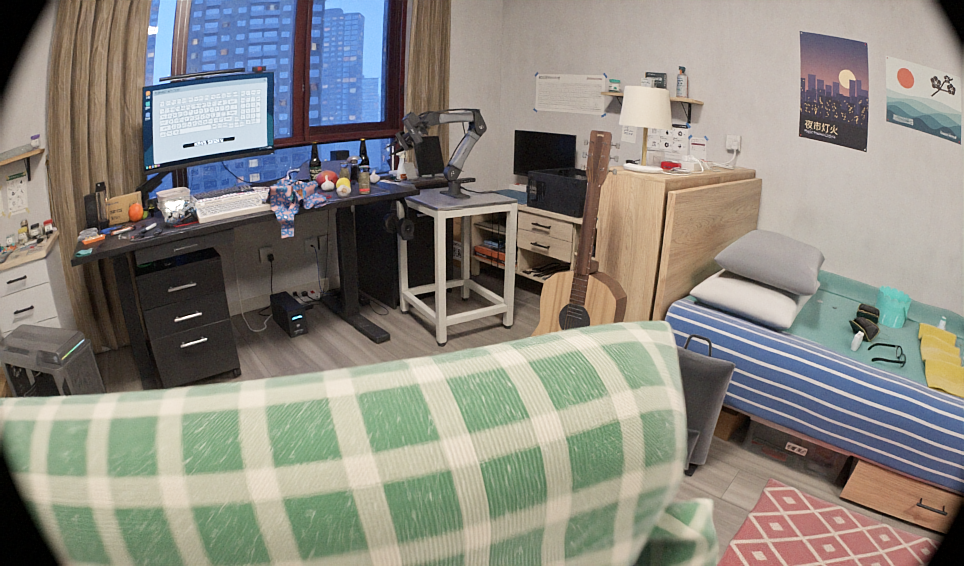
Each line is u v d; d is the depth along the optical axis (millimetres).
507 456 142
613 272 1766
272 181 2342
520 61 3365
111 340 1918
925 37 1302
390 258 2660
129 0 1518
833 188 1999
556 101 3224
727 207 1932
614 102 2895
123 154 1827
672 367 195
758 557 1043
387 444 134
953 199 1434
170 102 1727
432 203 2211
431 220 2761
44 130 1436
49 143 1462
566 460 148
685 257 1694
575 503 149
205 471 111
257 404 134
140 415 117
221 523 106
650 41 2586
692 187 1717
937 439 872
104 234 1479
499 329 2550
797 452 1374
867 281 1935
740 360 1436
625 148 2924
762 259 1509
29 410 99
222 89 1900
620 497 154
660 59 2576
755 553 1061
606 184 1704
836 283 1887
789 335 1412
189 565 98
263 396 139
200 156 1924
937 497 850
